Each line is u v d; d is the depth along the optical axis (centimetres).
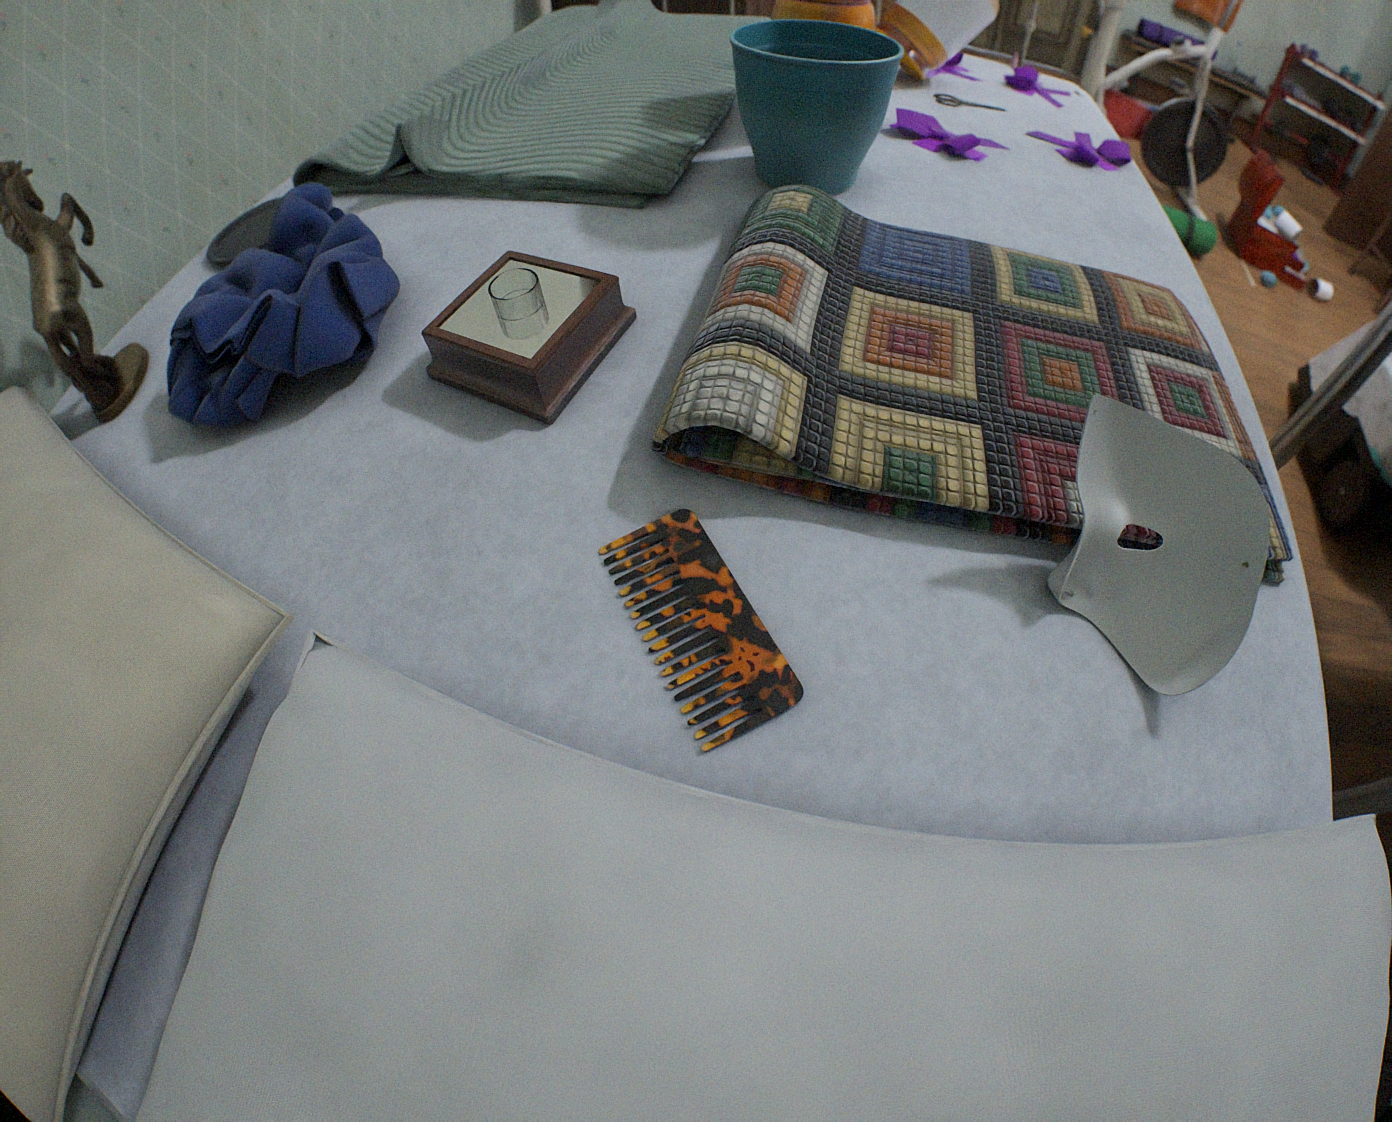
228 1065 9.2
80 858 14.4
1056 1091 9.1
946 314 45.1
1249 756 24.3
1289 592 30.5
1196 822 22.7
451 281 53.1
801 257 45.3
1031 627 31.3
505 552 35.5
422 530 36.6
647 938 13.6
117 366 47.0
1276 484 36.5
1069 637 30.7
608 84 79.7
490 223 58.9
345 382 44.9
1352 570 90.6
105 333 57.0
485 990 12.3
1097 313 45.6
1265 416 120.9
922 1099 9.8
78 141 43.8
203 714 21.9
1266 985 9.6
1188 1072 8.2
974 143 65.8
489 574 34.6
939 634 31.5
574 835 16.5
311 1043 10.3
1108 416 29.7
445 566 35.1
